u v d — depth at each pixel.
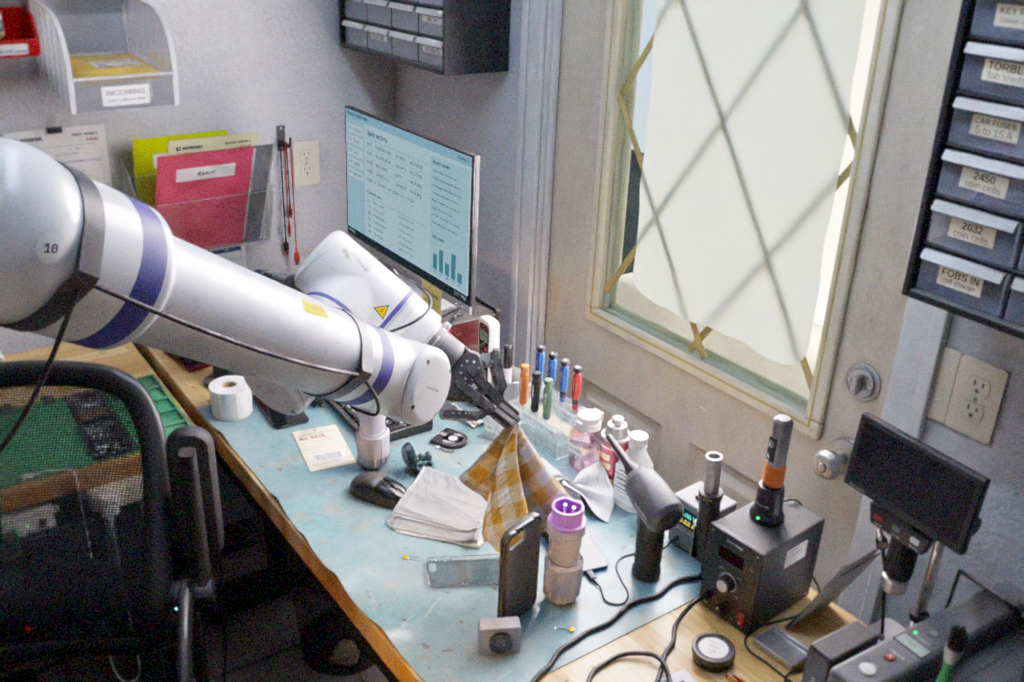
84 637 1.611
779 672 1.279
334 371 0.956
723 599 1.368
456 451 1.784
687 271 1.817
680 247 1.819
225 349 0.852
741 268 1.700
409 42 2.204
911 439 1.105
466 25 1.989
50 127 2.055
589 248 2.046
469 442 1.816
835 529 1.648
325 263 1.256
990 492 1.355
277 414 1.869
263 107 2.332
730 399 1.794
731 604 1.357
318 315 0.958
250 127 2.331
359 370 1.016
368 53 2.256
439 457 1.762
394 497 1.600
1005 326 1.110
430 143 1.808
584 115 1.965
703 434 1.876
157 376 2.055
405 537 1.532
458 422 1.885
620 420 1.640
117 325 0.724
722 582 1.339
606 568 1.475
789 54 1.515
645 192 1.867
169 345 0.810
